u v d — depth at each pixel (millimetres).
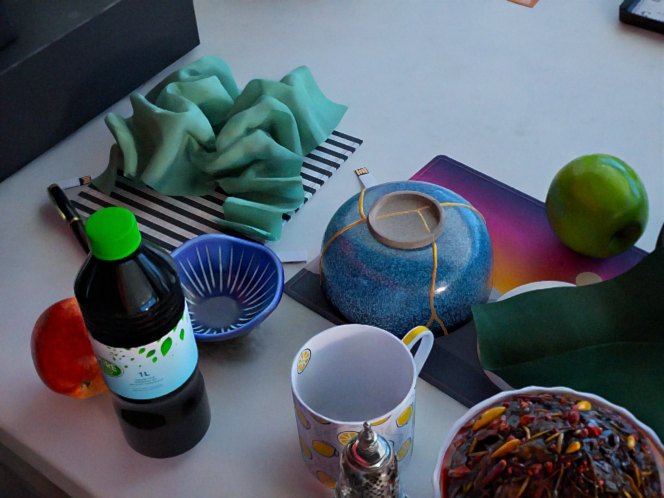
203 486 658
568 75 976
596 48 1007
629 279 707
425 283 708
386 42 1035
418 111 946
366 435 507
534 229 817
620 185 739
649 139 897
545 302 702
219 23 1079
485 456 568
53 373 675
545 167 877
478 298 739
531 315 696
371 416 687
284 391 712
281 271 745
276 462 669
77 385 694
